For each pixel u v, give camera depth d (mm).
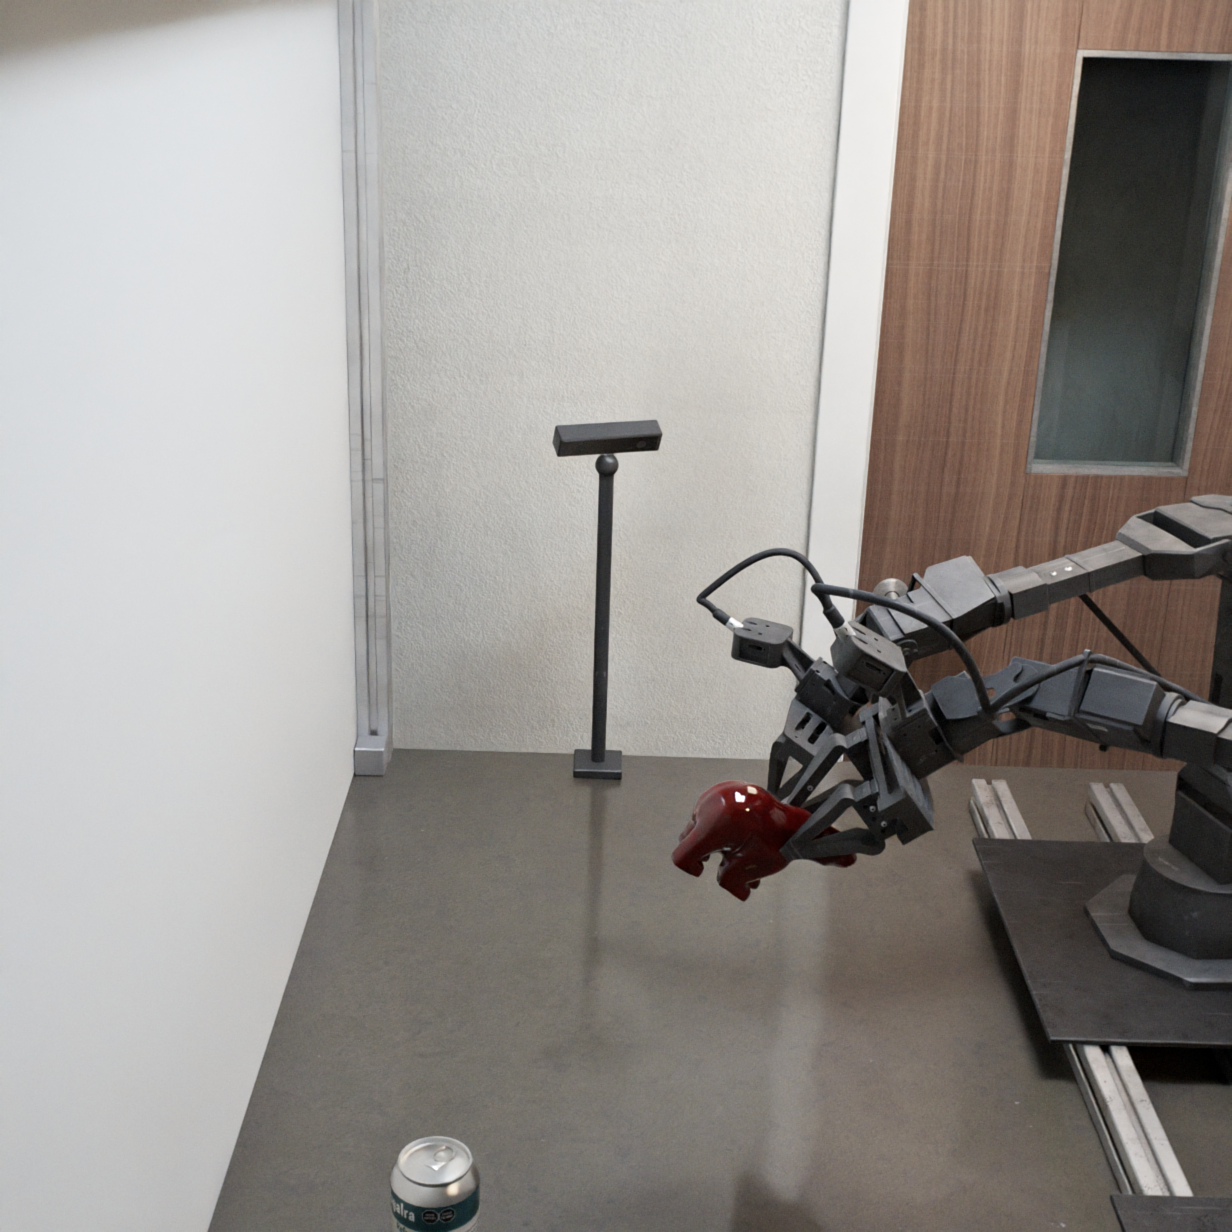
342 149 1903
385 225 2116
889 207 2112
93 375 1012
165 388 1177
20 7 870
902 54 2047
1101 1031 1596
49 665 947
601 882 1914
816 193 2109
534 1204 1427
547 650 2325
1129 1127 1476
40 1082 952
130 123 1073
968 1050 1642
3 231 855
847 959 1783
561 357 2179
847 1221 1418
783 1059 1621
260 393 1499
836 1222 1417
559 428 1995
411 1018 1665
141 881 1153
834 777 2170
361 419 2015
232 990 1456
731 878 1309
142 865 1154
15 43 865
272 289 1539
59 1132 989
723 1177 1464
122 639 1090
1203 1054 1646
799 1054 1629
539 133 2078
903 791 1215
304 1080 1571
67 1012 998
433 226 2117
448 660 2328
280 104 1551
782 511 2258
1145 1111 1497
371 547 2081
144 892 1161
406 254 2129
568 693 2348
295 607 1702
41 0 901
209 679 1336
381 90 1916
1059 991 1655
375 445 2026
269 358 1535
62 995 987
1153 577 1550
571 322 2163
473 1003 1691
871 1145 1508
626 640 2321
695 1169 1473
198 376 1271
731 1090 1575
